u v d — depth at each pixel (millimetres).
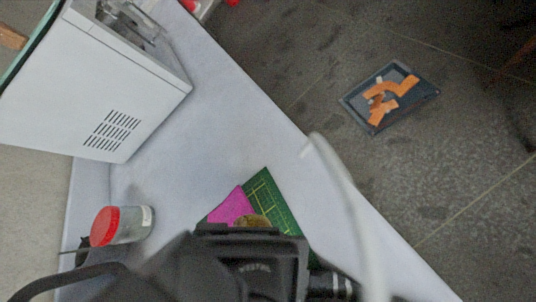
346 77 1391
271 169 373
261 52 1969
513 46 984
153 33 729
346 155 1199
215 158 459
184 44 773
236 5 2580
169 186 506
